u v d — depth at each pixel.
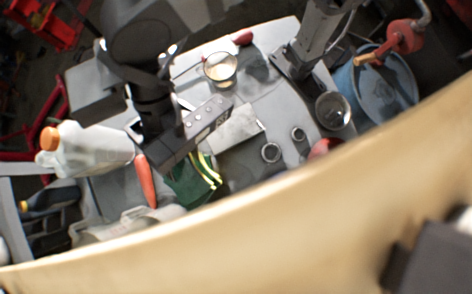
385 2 1.535
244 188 0.520
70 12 1.557
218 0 0.123
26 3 0.720
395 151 0.066
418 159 0.066
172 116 0.231
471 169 0.065
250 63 0.543
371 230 0.064
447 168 0.065
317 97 0.525
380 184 0.065
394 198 0.065
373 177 0.065
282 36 0.550
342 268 0.063
